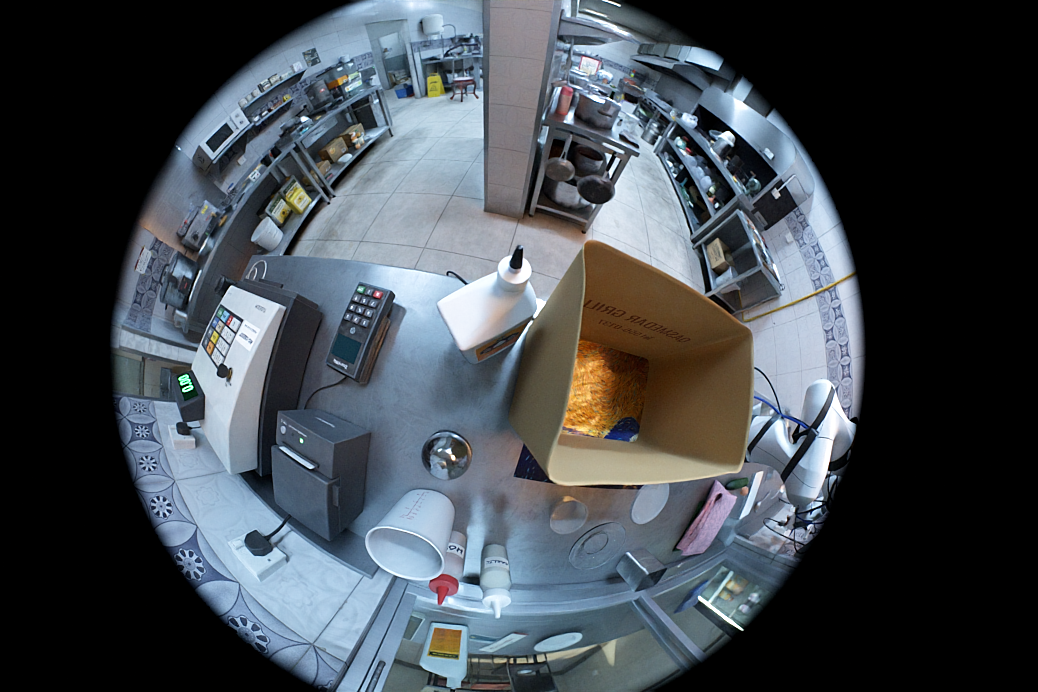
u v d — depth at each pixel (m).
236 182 0.589
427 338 0.387
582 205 1.281
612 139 0.624
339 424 0.322
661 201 1.613
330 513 0.215
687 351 0.270
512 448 0.356
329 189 1.438
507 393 0.372
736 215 0.775
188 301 0.455
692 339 0.231
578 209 1.322
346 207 1.528
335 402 0.365
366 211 1.505
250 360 0.226
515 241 1.432
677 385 0.282
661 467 0.160
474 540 0.322
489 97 0.555
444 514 0.276
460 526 0.328
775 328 0.713
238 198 0.587
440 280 0.407
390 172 1.607
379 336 0.362
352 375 0.329
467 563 0.310
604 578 0.289
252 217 1.022
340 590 0.153
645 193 1.617
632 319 0.248
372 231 1.459
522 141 0.808
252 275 0.425
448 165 1.605
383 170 1.620
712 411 0.191
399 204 1.508
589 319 0.293
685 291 0.151
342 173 1.657
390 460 0.349
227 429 0.171
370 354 0.350
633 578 0.222
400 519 0.221
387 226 1.464
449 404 0.368
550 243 1.434
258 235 1.004
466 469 0.318
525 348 0.364
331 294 0.404
